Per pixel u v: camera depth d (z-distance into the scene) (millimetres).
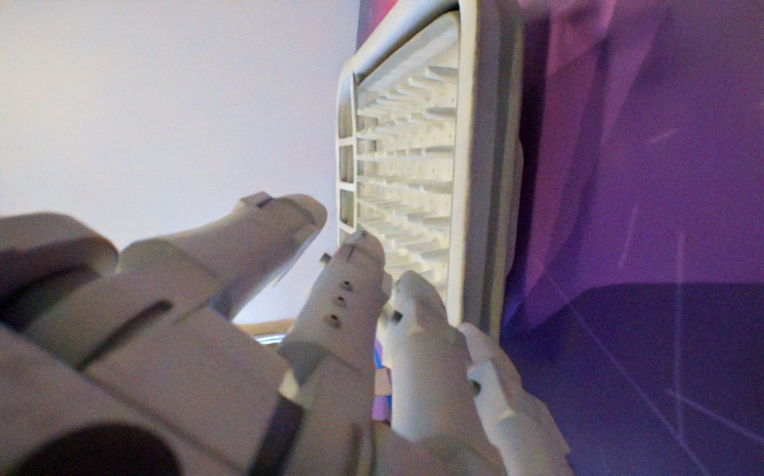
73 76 580
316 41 641
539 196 229
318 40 641
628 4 167
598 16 182
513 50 194
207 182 754
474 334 89
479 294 220
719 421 141
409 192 341
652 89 159
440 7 235
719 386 140
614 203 179
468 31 174
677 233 152
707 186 141
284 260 58
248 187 786
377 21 533
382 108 358
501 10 193
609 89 179
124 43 571
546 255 226
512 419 59
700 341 146
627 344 177
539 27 221
